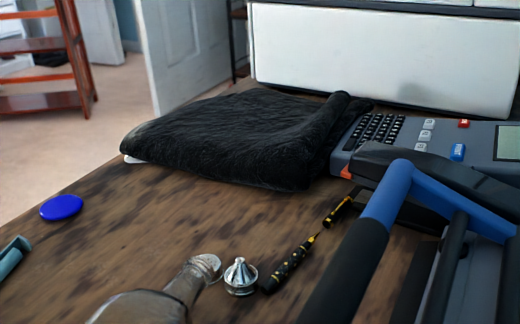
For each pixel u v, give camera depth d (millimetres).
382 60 599
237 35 2903
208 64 2700
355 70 623
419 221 400
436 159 386
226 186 475
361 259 255
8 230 425
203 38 2604
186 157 491
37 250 398
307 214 428
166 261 380
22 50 2275
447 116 600
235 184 478
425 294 299
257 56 689
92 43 3219
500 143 438
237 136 499
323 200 447
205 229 415
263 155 453
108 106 2623
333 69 639
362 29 592
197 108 573
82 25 3178
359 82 629
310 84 667
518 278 288
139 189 477
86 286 358
